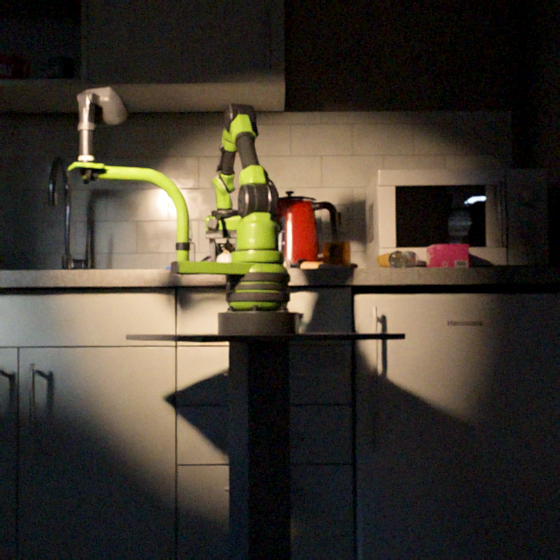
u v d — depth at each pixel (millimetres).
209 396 2186
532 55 2739
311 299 2197
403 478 2133
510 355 2148
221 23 2491
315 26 2827
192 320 2196
